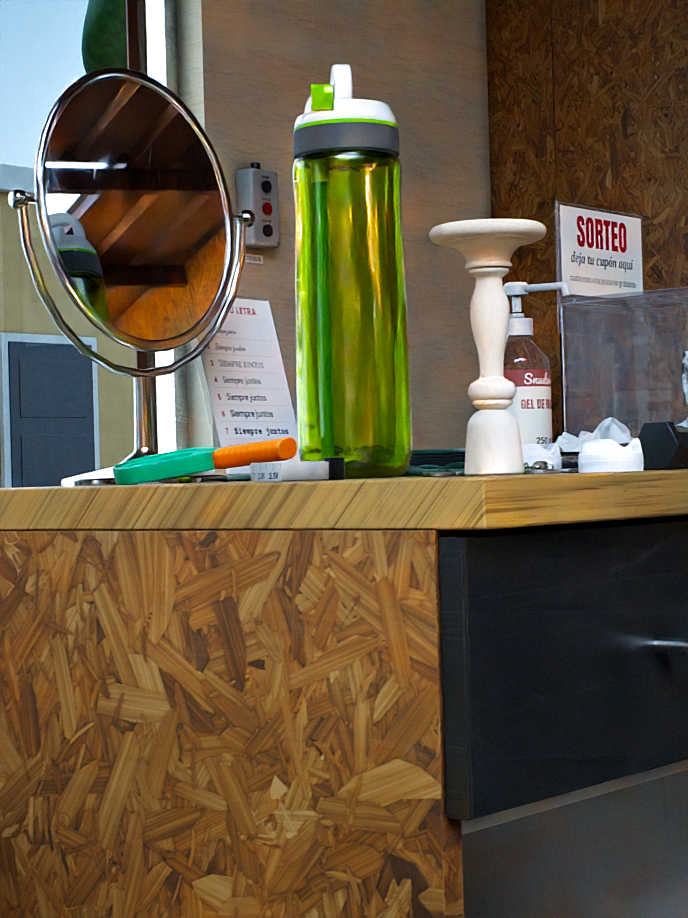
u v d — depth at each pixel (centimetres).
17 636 121.0
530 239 108.7
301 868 105.4
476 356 418.6
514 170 420.2
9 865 121.8
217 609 109.4
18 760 121.1
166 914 112.4
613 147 403.5
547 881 153.3
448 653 98.8
